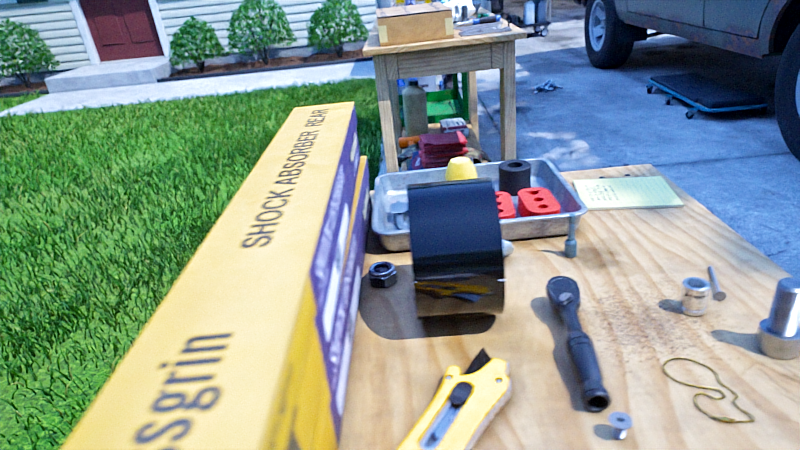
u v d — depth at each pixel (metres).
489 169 0.821
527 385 0.442
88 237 2.439
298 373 0.276
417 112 2.565
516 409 0.420
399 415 0.427
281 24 6.766
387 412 0.431
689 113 3.135
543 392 0.433
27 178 3.384
